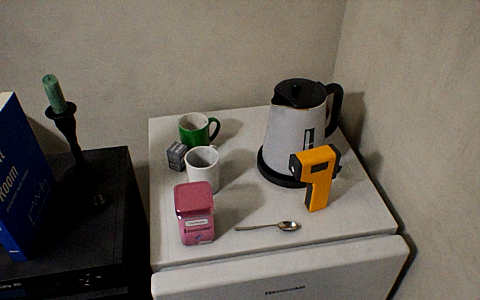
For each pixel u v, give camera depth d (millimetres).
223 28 1046
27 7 924
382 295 933
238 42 1081
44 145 1193
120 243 740
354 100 1085
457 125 688
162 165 1002
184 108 1195
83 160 842
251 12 1031
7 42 969
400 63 840
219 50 1087
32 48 990
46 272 694
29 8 926
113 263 707
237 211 889
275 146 900
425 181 802
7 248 682
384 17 880
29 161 727
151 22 1001
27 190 717
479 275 679
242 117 1156
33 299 904
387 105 914
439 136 740
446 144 723
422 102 780
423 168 804
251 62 1130
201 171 859
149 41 1033
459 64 665
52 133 1169
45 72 1039
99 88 1098
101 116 1161
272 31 1078
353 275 839
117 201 819
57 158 917
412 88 807
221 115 1164
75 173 848
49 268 700
